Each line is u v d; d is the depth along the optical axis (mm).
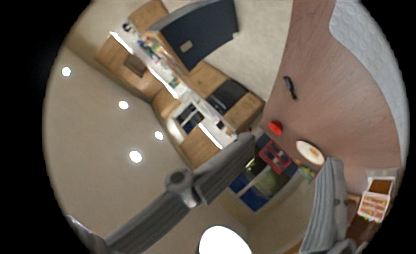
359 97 108
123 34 1069
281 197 1962
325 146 367
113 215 357
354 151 192
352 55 69
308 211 1045
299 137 551
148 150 1745
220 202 2214
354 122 158
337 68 131
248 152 77
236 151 66
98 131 786
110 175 661
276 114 603
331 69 149
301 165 831
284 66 288
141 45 1719
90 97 760
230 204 2158
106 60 1054
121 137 1246
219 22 757
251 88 2091
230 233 414
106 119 1060
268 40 844
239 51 1373
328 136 314
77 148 318
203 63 2628
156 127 2753
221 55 1839
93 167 469
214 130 2701
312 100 290
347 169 260
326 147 363
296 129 523
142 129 2029
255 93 2128
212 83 2336
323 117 287
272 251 764
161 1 869
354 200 744
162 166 1779
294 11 102
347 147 226
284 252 674
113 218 330
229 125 1984
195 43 822
